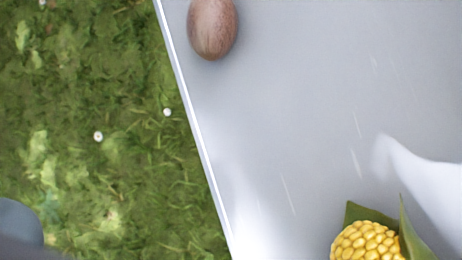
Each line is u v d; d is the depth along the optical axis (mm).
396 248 211
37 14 1381
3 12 1462
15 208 149
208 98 299
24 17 1411
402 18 241
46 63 1373
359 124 257
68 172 1359
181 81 306
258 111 284
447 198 236
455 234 235
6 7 1454
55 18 1344
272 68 278
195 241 1171
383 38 247
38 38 1384
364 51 252
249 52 284
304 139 272
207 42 269
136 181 1242
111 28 1246
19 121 1450
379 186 254
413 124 243
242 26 285
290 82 273
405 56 242
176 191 1185
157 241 1225
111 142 1272
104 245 1315
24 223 148
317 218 271
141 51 1204
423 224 243
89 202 1328
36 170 1427
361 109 255
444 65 233
